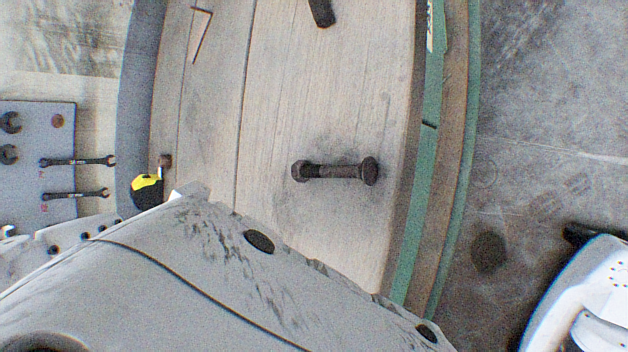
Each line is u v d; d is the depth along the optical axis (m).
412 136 0.208
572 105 0.603
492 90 0.795
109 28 0.499
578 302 0.413
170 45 0.532
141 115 0.620
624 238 0.439
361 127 0.221
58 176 0.464
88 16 0.451
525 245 0.730
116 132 0.577
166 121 0.532
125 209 0.624
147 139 0.646
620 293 0.307
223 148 0.366
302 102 0.264
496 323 0.779
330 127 0.242
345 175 0.215
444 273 0.798
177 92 0.488
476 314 0.838
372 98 0.212
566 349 0.353
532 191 0.717
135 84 0.589
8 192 0.374
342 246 0.238
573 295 0.411
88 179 0.537
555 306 0.439
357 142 0.224
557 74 0.626
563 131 0.633
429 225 0.819
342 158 0.235
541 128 0.686
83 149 0.517
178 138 0.483
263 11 0.302
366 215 0.221
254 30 0.314
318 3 0.223
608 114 0.519
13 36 0.334
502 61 0.755
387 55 0.200
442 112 0.775
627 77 0.461
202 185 0.058
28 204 0.412
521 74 0.714
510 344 0.648
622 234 0.453
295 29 0.266
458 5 0.691
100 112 0.535
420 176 0.309
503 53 0.748
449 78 0.748
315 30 0.248
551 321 0.441
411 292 0.859
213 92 0.385
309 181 0.262
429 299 0.830
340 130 0.235
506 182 0.782
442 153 0.784
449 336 0.906
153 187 0.532
